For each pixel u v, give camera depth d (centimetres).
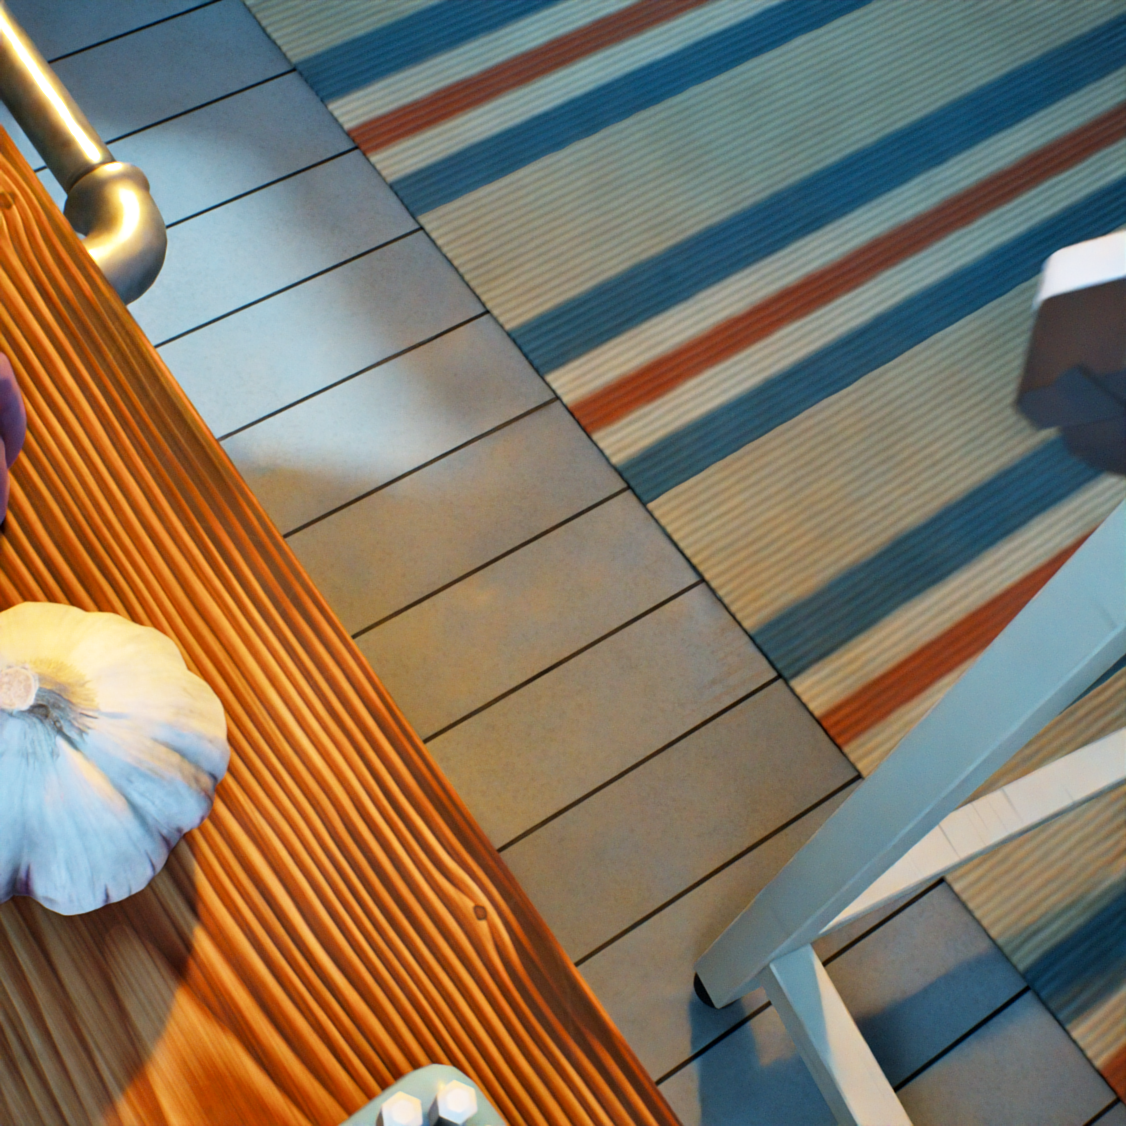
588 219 144.0
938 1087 117.7
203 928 33.9
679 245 144.5
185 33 145.6
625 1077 34.1
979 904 123.5
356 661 36.9
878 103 155.4
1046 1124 117.9
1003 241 150.9
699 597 130.9
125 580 36.8
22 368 38.5
